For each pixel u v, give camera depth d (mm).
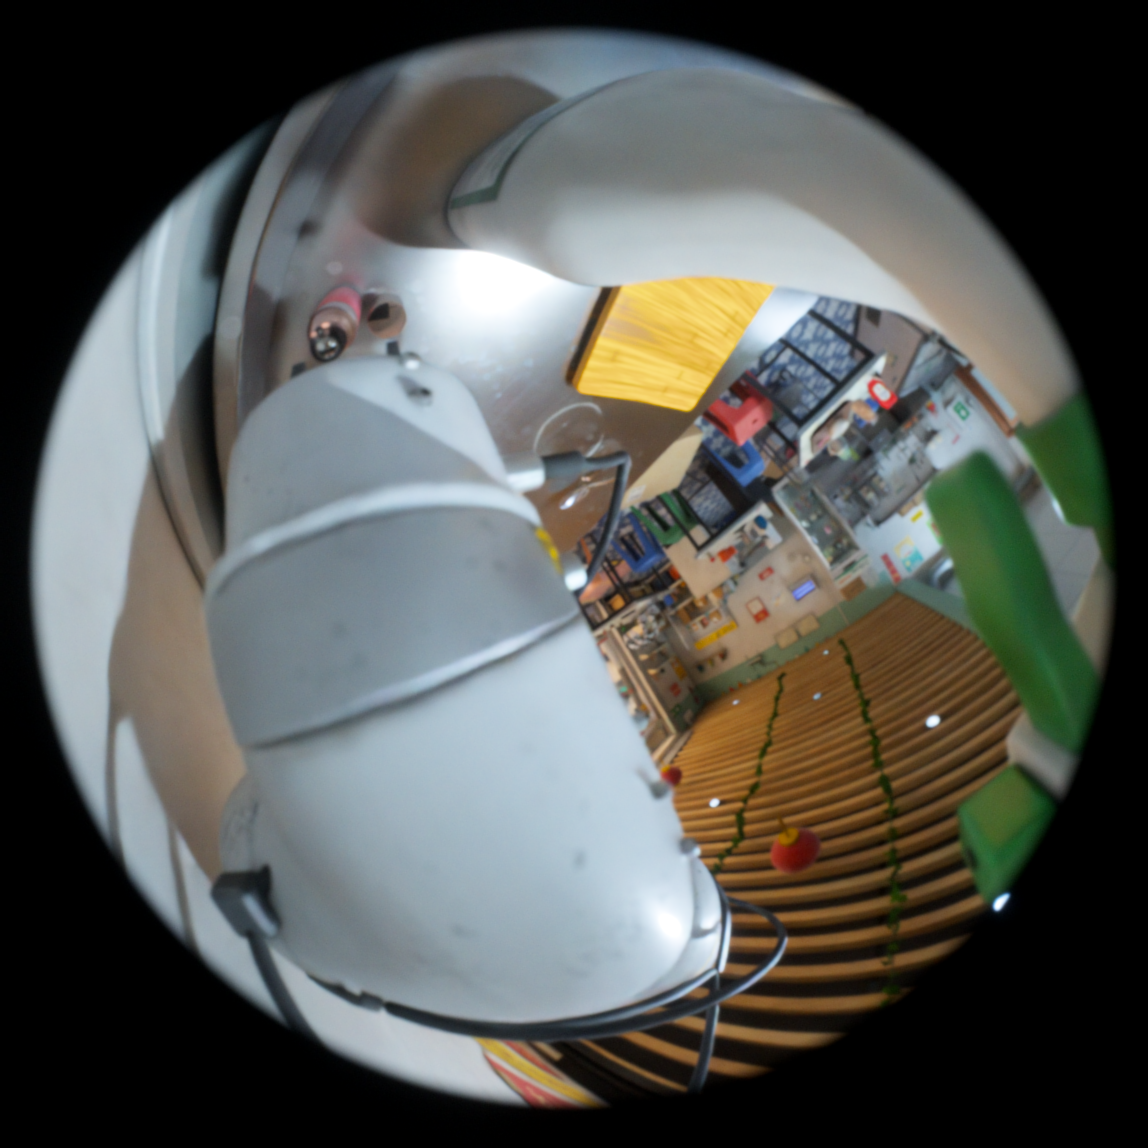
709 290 157
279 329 75
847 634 3105
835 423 914
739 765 2240
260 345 65
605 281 59
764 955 504
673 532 2253
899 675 1570
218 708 66
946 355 1348
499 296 128
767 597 4252
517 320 148
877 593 3041
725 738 3018
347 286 78
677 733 4063
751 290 163
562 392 217
